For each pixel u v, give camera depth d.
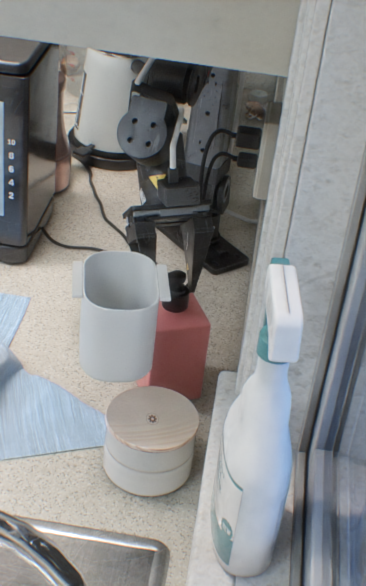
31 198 1.532
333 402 0.972
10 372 1.339
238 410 0.900
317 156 0.889
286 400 0.867
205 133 1.532
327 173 0.897
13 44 1.435
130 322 1.108
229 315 1.523
